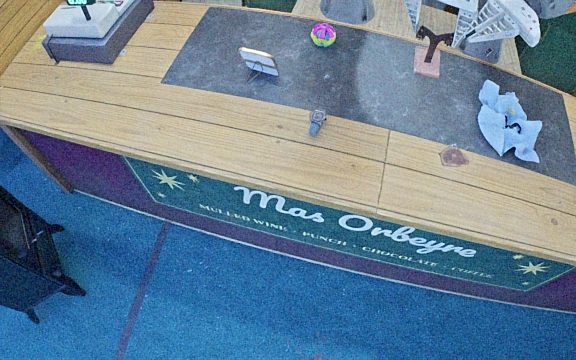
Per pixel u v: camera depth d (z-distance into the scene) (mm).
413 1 706
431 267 1476
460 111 1101
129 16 1241
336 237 1457
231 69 1192
